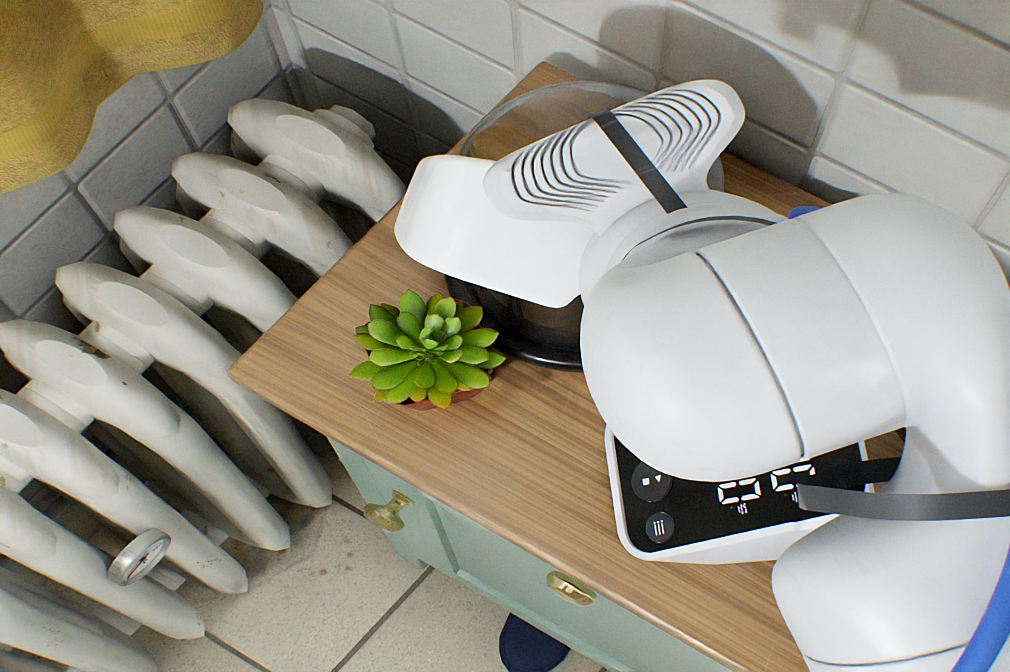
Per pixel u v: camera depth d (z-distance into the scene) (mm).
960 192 981
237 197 1222
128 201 1379
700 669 1304
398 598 1770
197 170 1238
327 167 1235
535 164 581
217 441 1685
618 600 966
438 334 946
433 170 635
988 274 417
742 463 425
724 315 413
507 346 1007
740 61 986
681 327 414
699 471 428
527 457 997
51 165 1026
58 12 958
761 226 505
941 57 861
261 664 1751
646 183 558
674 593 964
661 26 1002
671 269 430
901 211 423
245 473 1681
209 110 1383
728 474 430
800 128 1021
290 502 1813
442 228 624
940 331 410
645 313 419
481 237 621
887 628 420
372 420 1009
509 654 1717
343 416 1011
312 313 1036
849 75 930
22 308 1361
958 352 411
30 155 1001
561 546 976
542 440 1000
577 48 1096
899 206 425
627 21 1021
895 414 424
